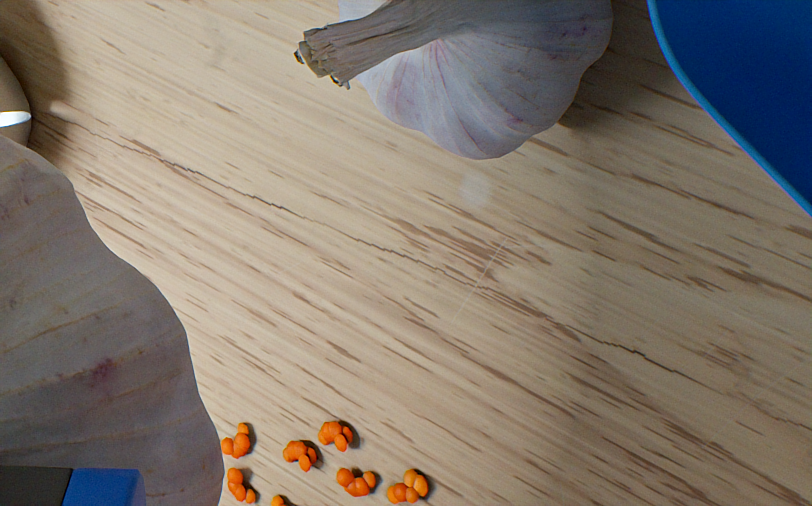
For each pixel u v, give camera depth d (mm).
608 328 389
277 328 458
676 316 377
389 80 371
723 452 374
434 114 370
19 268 150
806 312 357
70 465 147
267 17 446
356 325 439
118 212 494
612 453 393
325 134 438
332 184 439
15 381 145
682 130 370
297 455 456
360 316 438
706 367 374
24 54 512
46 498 133
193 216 474
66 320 149
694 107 368
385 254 430
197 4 462
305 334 452
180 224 478
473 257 412
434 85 364
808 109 328
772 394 364
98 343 149
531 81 359
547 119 368
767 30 336
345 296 441
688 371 377
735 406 371
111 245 498
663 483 385
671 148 373
